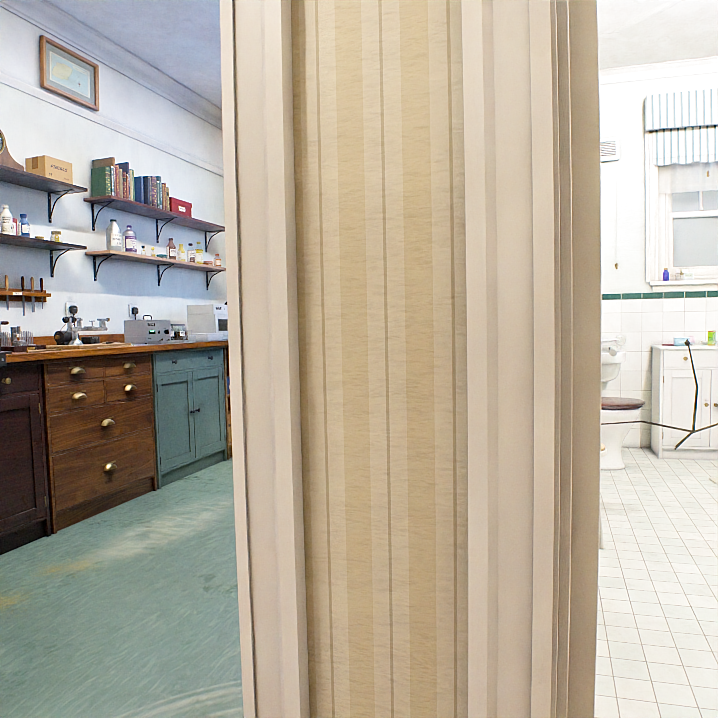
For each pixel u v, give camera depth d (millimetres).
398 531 673
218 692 1599
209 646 1838
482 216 595
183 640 1875
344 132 663
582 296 714
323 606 708
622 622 1922
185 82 4522
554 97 593
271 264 670
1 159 2951
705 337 4364
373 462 677
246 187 687
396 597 679
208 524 3002
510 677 628
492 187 597
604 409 3868
